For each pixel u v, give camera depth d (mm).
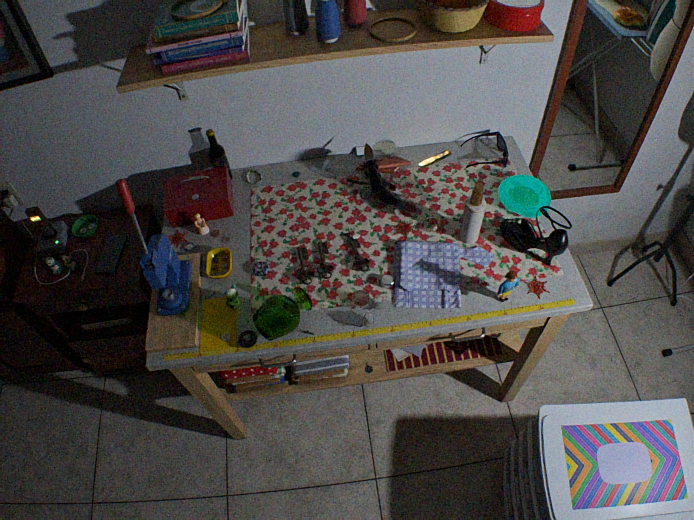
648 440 1307
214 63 1132
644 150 1789
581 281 1301
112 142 1480
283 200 1540
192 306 1306
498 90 1506
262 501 1756
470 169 1573
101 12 1139
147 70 1147
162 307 1295
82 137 1445
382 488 1763
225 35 1071
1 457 1869
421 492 1744
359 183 1539
